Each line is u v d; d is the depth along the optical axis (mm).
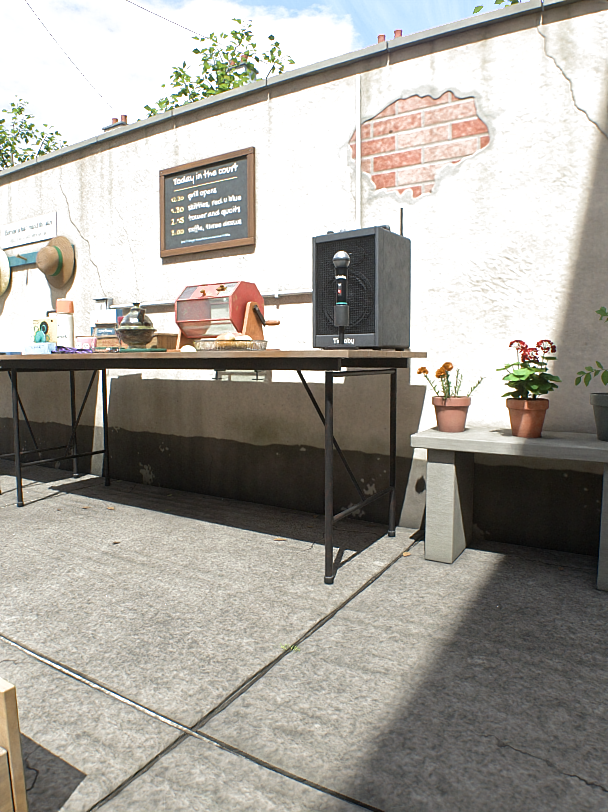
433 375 2208
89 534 2196
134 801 843
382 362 2168
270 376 2620
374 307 1854
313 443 2521
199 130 2747
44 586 1679
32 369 2627
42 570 1808
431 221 2168
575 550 1971
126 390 3148
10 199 3644
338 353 1561
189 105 2733
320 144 2398
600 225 1858
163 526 2314
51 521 2368
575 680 1169
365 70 2264
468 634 1391
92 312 2904
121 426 3192
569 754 939
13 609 1515
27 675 1190
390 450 2148
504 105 1991
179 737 1007
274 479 2648
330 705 1100
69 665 1238
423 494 2263
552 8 1876
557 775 889
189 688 1159
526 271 1997
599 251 1866
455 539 1895
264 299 2608
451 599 1598
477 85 2035
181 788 874
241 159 2609
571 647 1310
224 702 1127
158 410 3024
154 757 951
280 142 2504
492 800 841
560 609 1518
